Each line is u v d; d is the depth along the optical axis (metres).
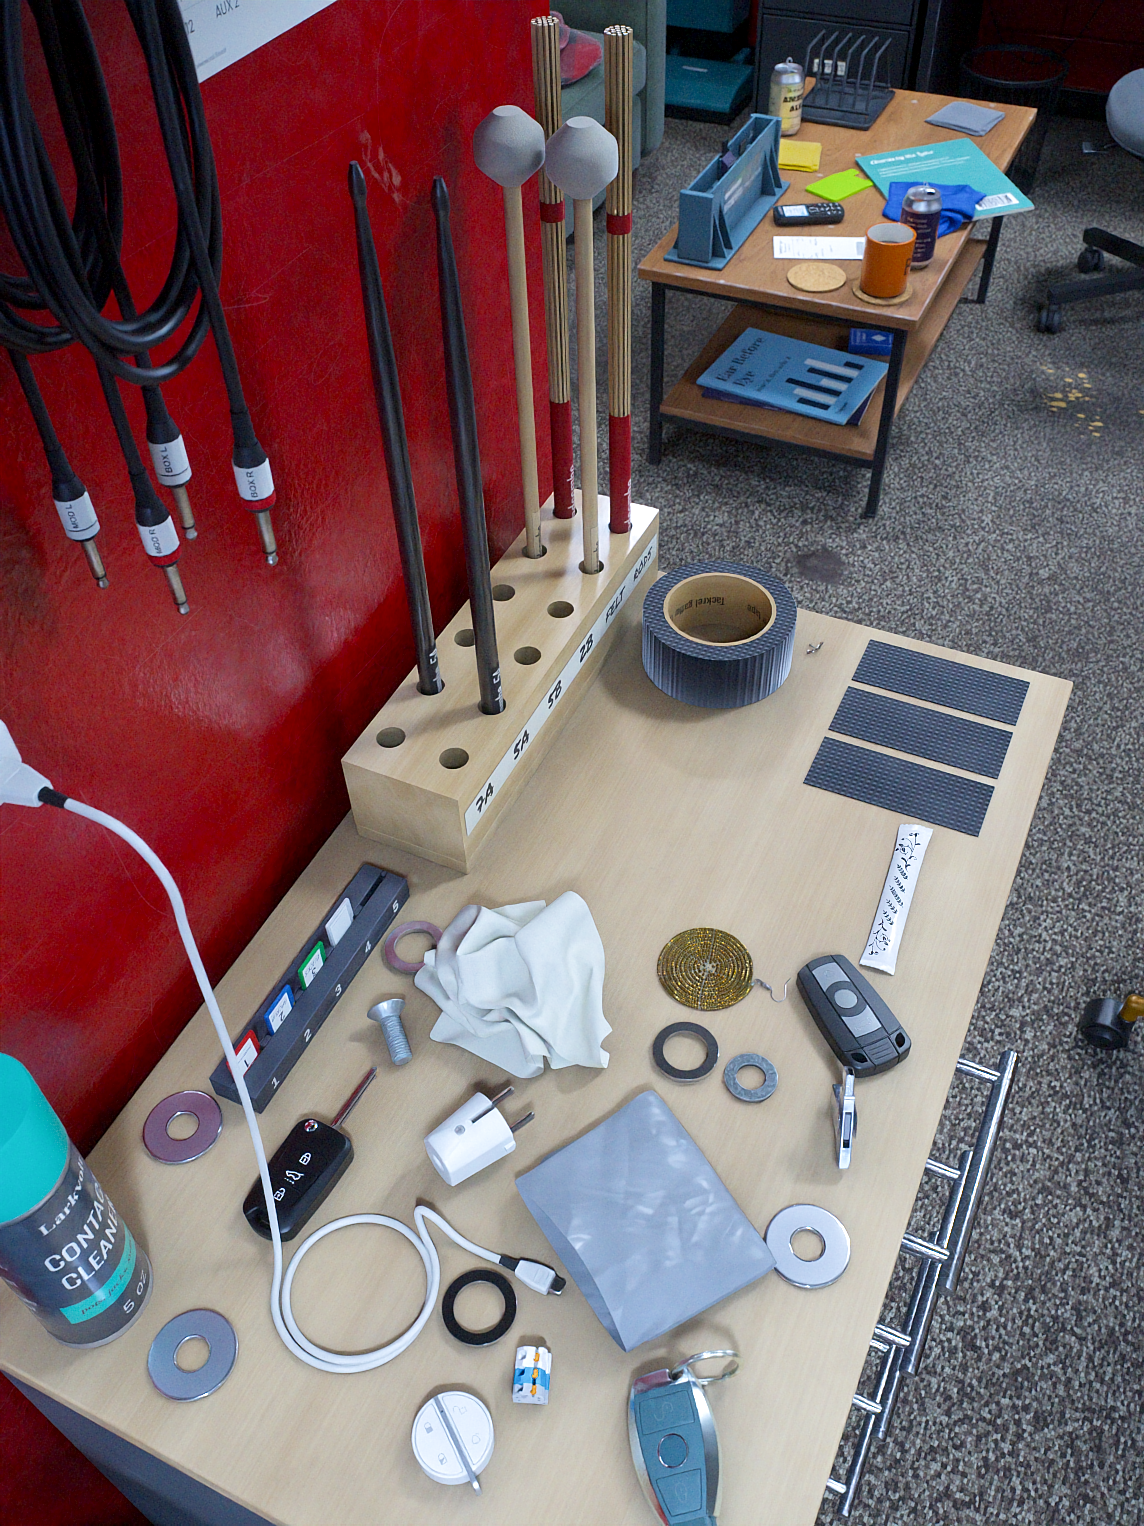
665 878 0.859
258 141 0.639
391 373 0.707
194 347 0.507
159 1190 0.724
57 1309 0.630
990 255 2.950
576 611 0.929
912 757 0.925
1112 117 2.659
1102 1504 1.359
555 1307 0.674
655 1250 0.665
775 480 2.591
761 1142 0.732
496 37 0.810
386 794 0.843
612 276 0.846
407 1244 0.699
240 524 0.718
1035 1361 1.457
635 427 2.733
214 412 0.670
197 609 0.705
